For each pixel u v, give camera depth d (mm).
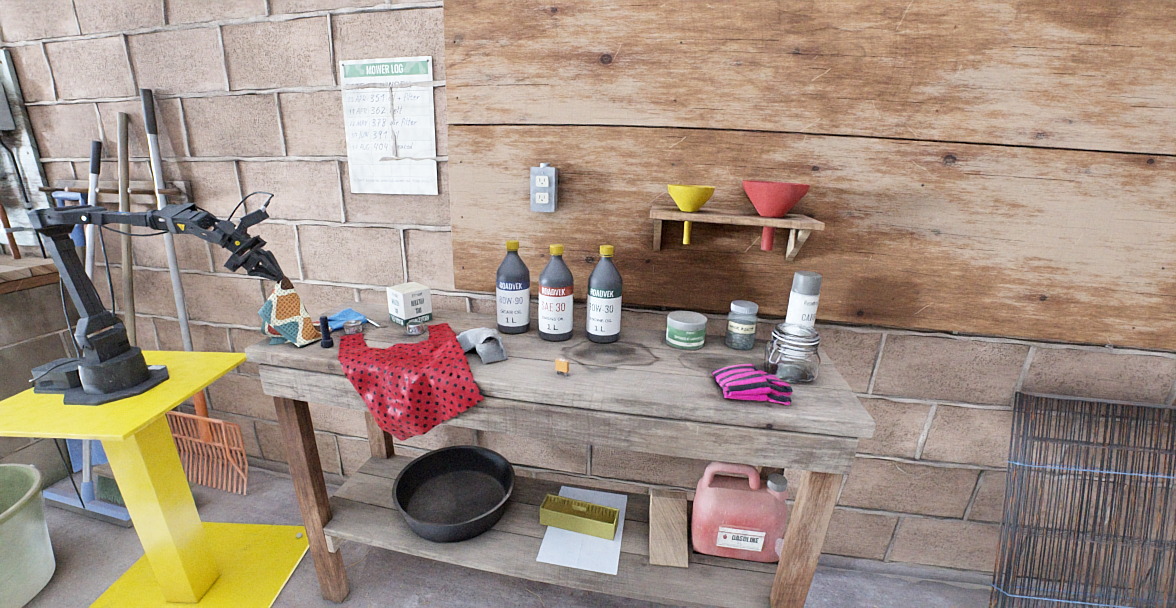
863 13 937
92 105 1454
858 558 1414
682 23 1013
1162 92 866
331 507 1264
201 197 1477
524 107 1139
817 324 1213
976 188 995
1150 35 842
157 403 986
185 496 1203
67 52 1407
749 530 1089
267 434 1760
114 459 1068
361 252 1419
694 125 1077
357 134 1297
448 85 1157
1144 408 1093
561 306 1098
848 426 802
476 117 1169
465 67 1135
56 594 1231
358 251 1420
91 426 886
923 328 1166
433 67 1203
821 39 969
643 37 1038
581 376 953
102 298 1722
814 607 1308
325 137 1323
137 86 1394
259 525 1529
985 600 1313
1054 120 923
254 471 1817
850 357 1226
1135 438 1074
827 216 1080
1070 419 1157
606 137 1125
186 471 1732
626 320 1320
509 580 1393
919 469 1286
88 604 1211
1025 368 1140
